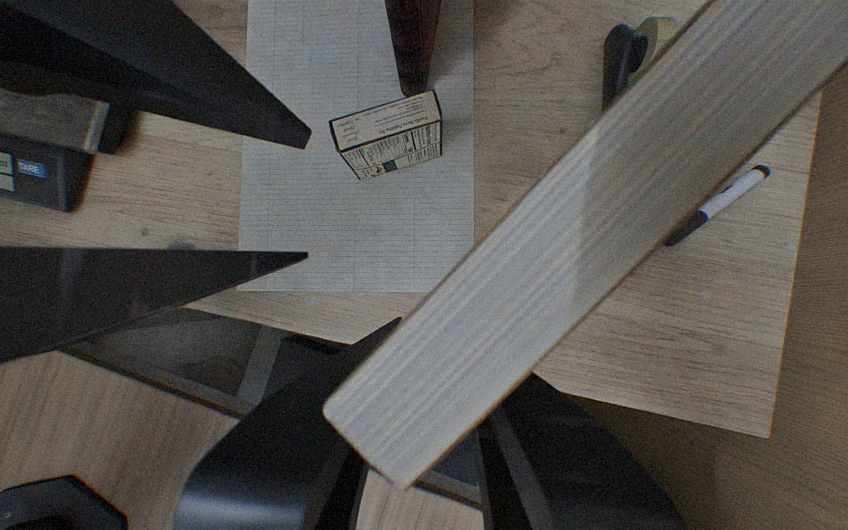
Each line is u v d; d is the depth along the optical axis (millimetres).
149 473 380
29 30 70
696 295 372
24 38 70
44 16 57
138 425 384
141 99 79
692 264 374
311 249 402
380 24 414
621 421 675
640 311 374
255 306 402
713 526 437
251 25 425
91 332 55
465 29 407
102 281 54
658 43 322
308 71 416
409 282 392
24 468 389
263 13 425
